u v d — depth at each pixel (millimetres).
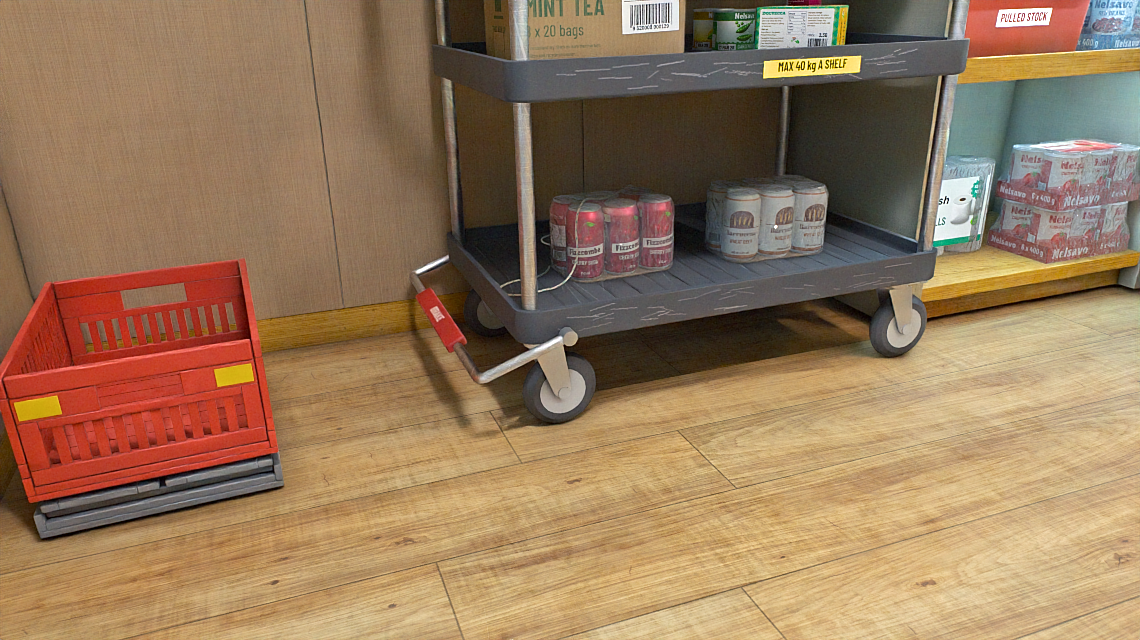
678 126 1785
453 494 1160
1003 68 1513
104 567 1026
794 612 929
